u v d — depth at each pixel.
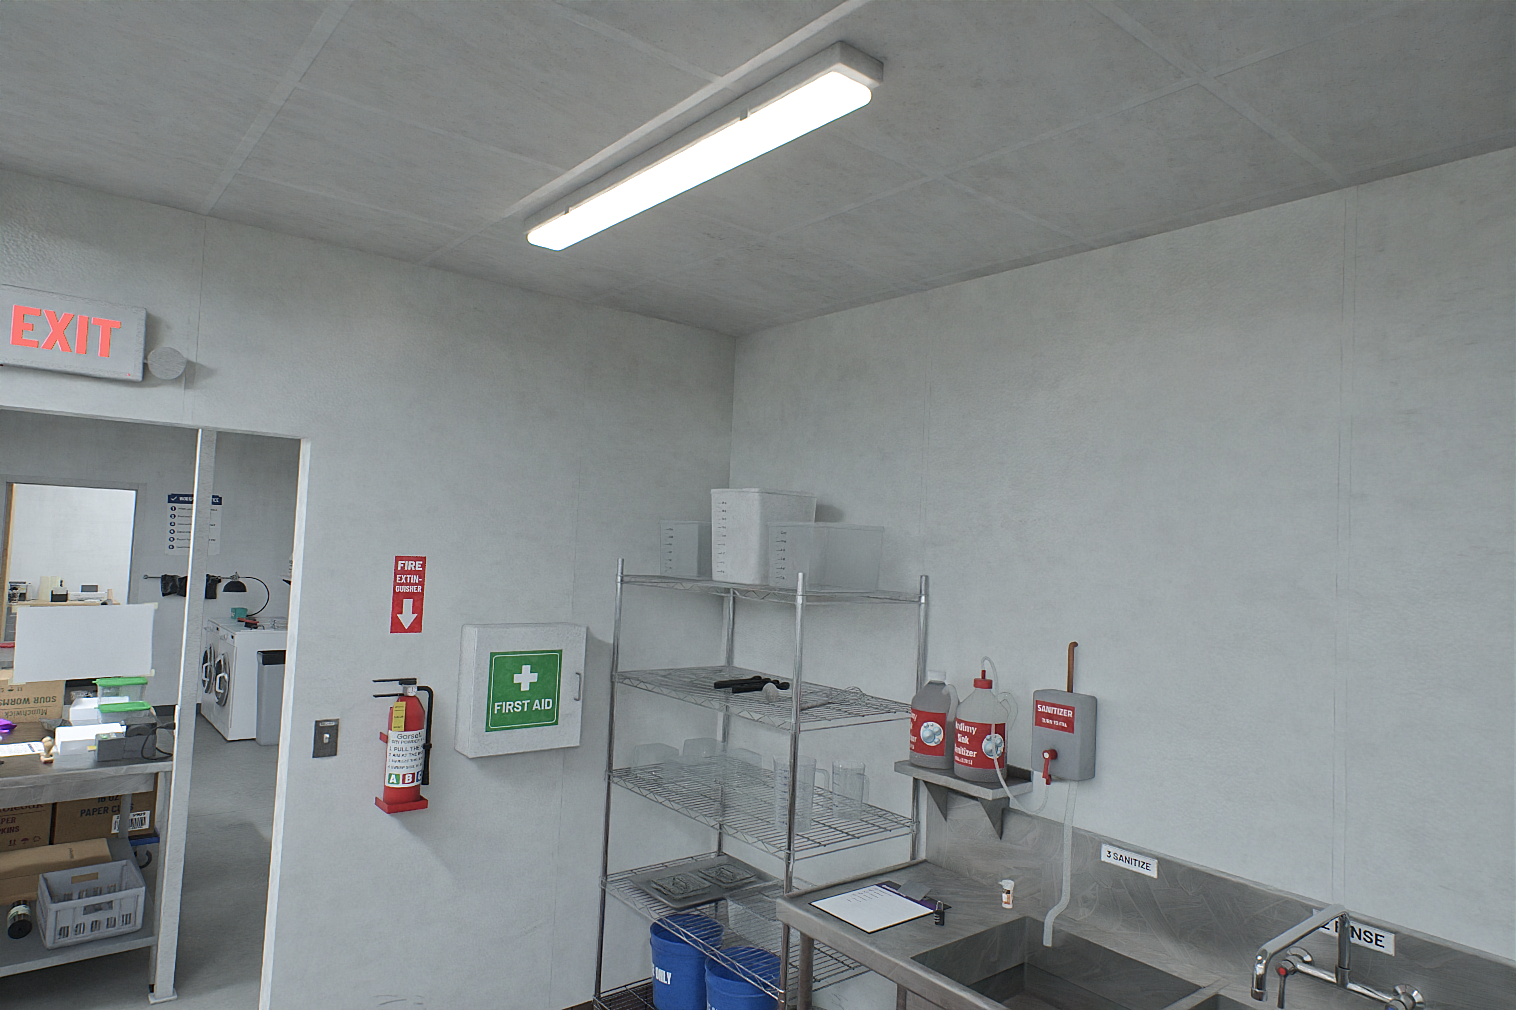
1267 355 2.217
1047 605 2.636
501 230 2.661
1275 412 2.194
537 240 2.516
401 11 1.567
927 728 2.727
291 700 2.811
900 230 2.505
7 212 2.393
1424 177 1.996
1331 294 2.119
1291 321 2.180
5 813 4.612
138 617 2.661
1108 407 2.528
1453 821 1.886
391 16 1.583
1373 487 2.029
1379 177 2.048
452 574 3.108
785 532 3.103
